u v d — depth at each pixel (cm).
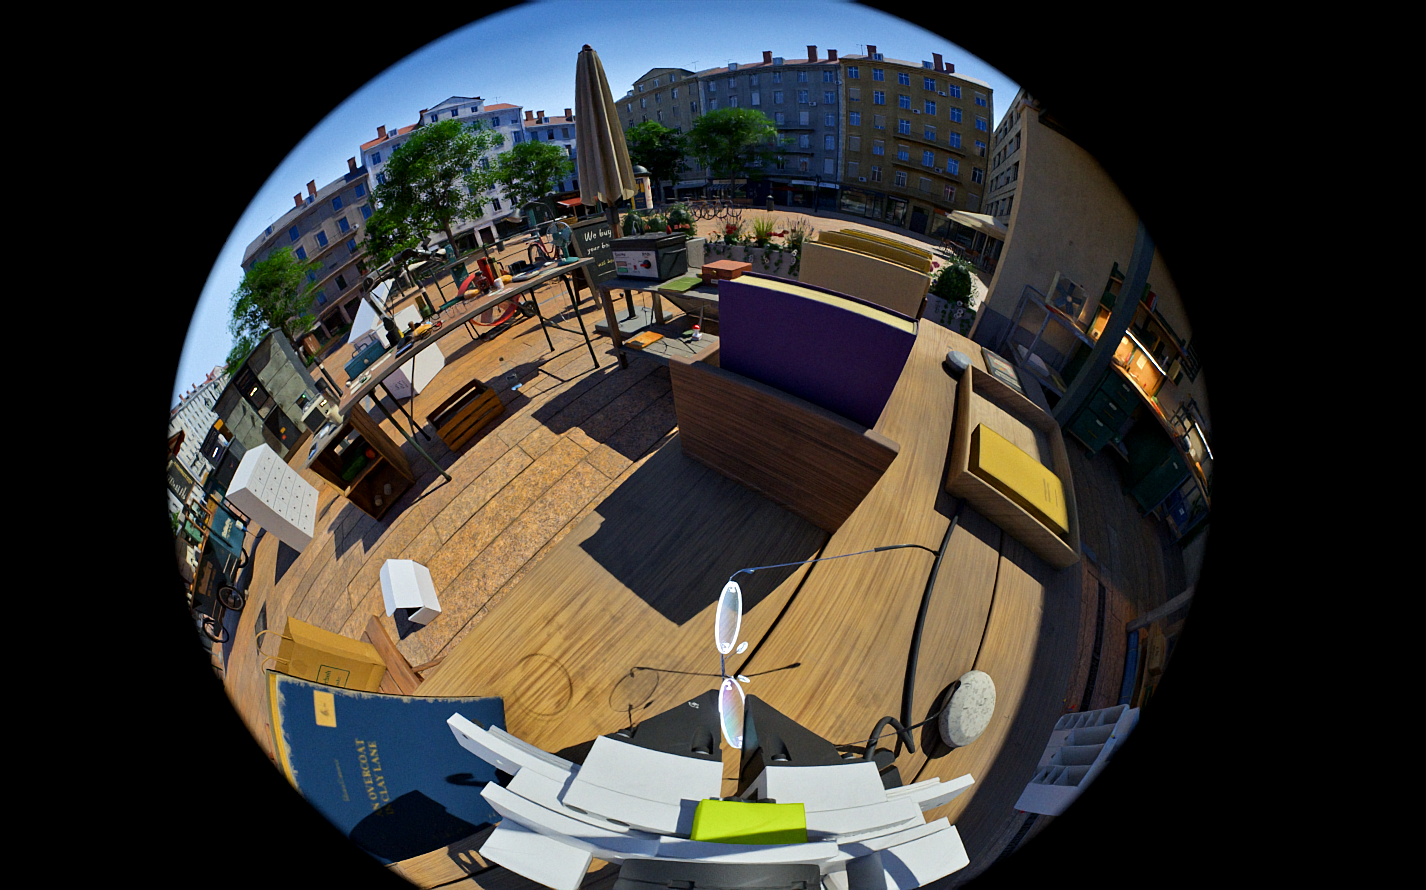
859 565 24.5
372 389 80.5
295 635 16.7
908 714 14.5
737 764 14.7
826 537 26.9
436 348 214.5
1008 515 22.2
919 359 46.2
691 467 33.1
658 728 8.1
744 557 26.3
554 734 16.4
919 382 41.4
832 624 21.5
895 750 12.9
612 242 116.9
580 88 58.2
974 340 180.9
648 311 225.3
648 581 25.4
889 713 15.4
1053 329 110.8
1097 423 84.6
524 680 19.4
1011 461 25.4
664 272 119.7
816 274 25.8
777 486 27.0
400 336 98.8
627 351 162.8
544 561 26.9
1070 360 109.9
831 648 20.2
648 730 7.9
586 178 116.9
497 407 160.5
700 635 22.1
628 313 226.5
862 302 15.2
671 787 5.1
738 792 6.7
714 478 32.0
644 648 21.6
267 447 77.8
